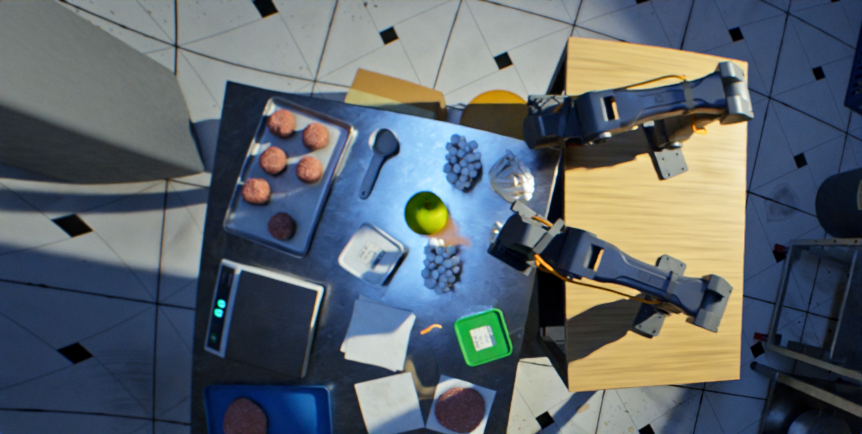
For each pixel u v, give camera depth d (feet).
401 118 3.153
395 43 5.167
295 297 2.983
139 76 3.878
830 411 7.726
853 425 7.964
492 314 3.530
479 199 3.492
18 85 3.011
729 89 2.785
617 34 6.131
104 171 4.013
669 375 4.474
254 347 2.931
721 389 7.843
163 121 4.028
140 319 4.696
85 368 4.594
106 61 3.621
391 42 5.145
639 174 4.000
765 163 7.310
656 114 2.633
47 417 4.576
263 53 4.611
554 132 2.644
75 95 3.295
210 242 2.813
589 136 2.678
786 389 7.336
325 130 2.876
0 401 4.446
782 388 7.307
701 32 6.519
